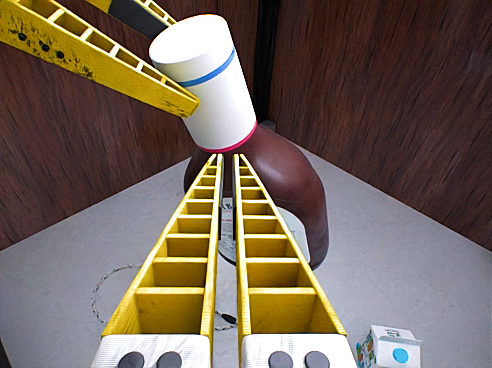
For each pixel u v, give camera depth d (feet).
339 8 2.307
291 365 0.179
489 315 1.955
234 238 0.379
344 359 0.186
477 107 1.968
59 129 2.053
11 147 1.909
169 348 0.189
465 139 2.100
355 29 2.293
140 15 0.534
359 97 2.515
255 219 0.332
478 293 2.064
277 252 0.308
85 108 2.100
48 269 2.108
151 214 2.497
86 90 2.043
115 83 0.444
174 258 0.267
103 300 1.958
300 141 3.208
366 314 1.937
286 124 3.241
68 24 0.414
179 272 0.269
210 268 0.256
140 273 0.248
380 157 2.625
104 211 2.507
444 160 2.261
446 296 2.042
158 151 2.739
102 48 0.436
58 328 1.825
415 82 2.163
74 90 1.992
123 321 0.215
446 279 2.135
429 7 1.911
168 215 2.494
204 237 0.297
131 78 0.439
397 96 2.294
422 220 2.530
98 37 0.424
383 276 2.139
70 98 2.000
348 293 2.038
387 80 2.294
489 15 1.731
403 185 2.590
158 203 2.589
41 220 2.302
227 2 2.441
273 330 0.253
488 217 2.220
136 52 2.144
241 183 0.435
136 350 0.187
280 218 0.332
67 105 2.009
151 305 0.236
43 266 2.124
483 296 2.049
